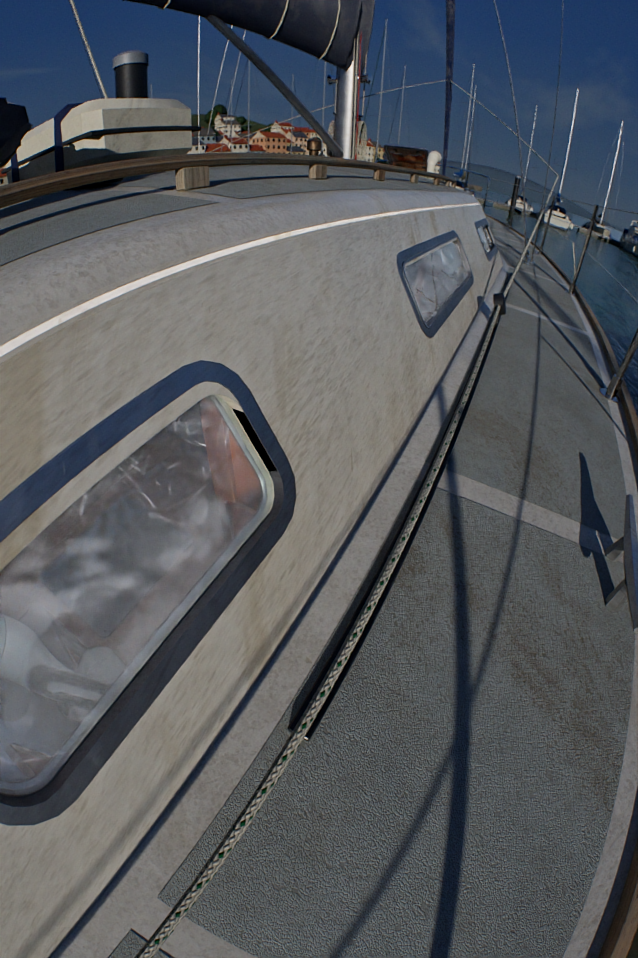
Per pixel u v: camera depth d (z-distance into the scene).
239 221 0.505
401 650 0.503
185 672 0.390
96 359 0.336
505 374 1.086
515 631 0.519
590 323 1.624
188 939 0.222
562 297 1.915
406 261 0.921
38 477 0.290
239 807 0.349
